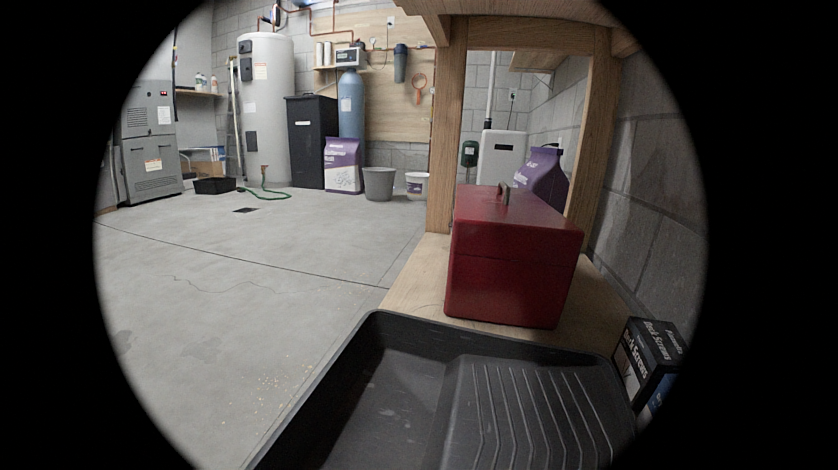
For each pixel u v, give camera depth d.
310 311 0.800
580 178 0.767
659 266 0.473
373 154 2.864
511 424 0.260
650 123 0.531
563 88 1.279
